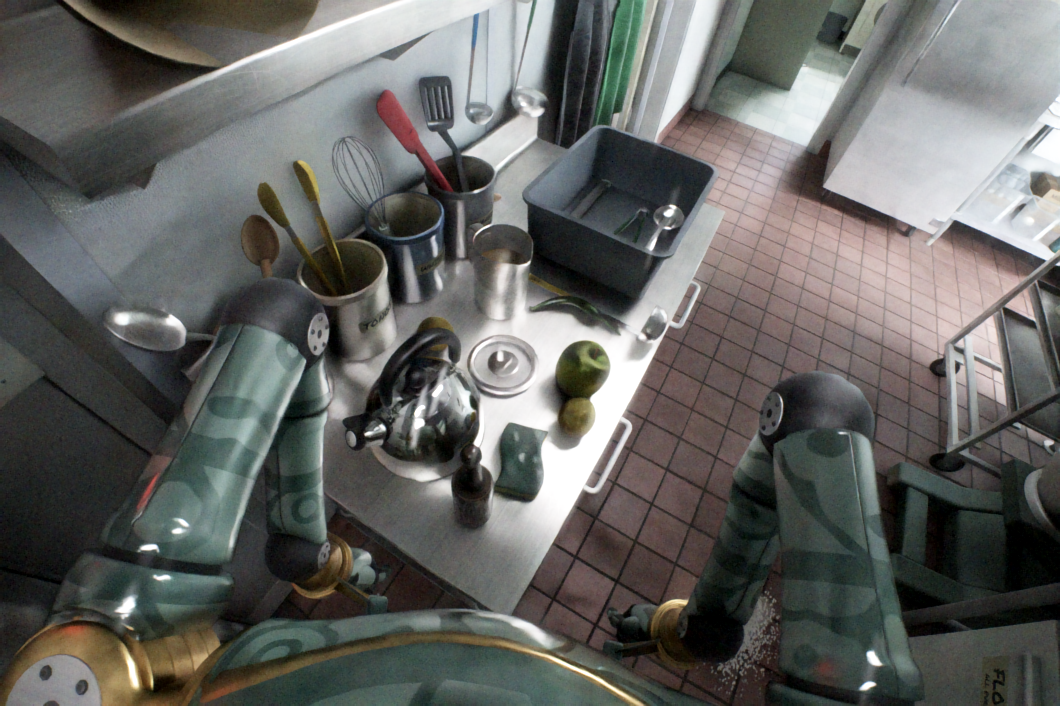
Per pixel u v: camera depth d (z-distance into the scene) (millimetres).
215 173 567
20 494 510
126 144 246
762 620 1352
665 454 1683
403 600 1337
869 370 1988
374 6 358
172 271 577
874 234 2642
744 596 335
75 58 283
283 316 287
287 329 289
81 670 169
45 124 227
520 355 820
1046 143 1954
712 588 348
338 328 712
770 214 2659
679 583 1413
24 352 456
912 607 1383
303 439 343
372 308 706
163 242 548
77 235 455
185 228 566
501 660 175
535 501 665
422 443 610
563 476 691
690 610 365
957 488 1521
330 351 798
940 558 1485
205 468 232
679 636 372
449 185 885
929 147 2184
